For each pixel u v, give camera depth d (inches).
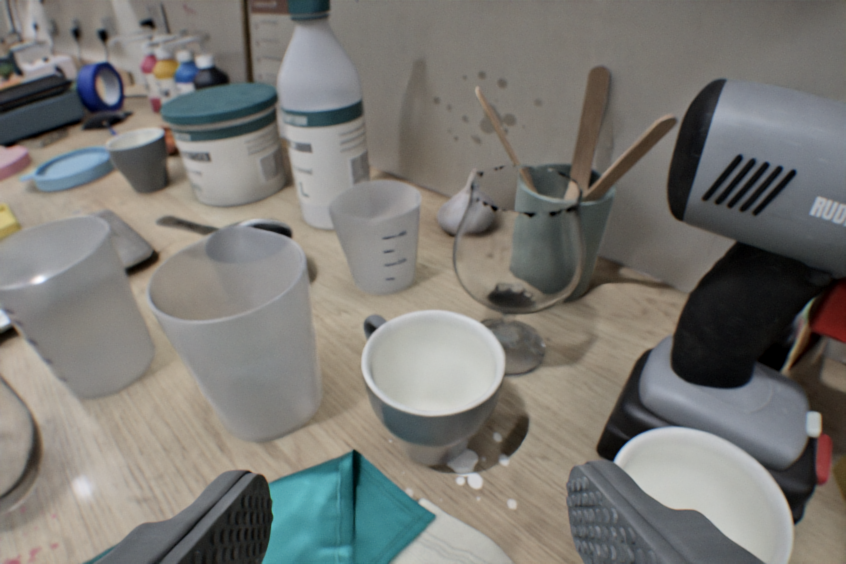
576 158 15.42
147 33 34.60
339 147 18.18
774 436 8.47
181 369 14.03
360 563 9.31
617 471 4.15
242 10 27.09
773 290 7.47
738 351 8.47
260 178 22.55
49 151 32.37
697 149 6.76
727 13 11.42
